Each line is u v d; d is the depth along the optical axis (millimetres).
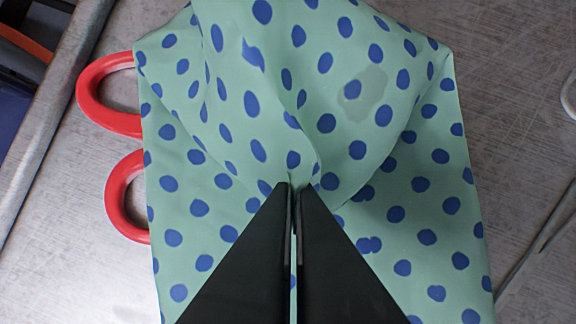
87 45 218
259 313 74
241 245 100
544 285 198
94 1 216
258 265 91
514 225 202
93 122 220
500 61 213
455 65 214
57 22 1102
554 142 206
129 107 220
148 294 207
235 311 74
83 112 221
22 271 212
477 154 207
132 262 210
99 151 218
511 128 208
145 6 227
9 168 207
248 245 100
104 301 208
